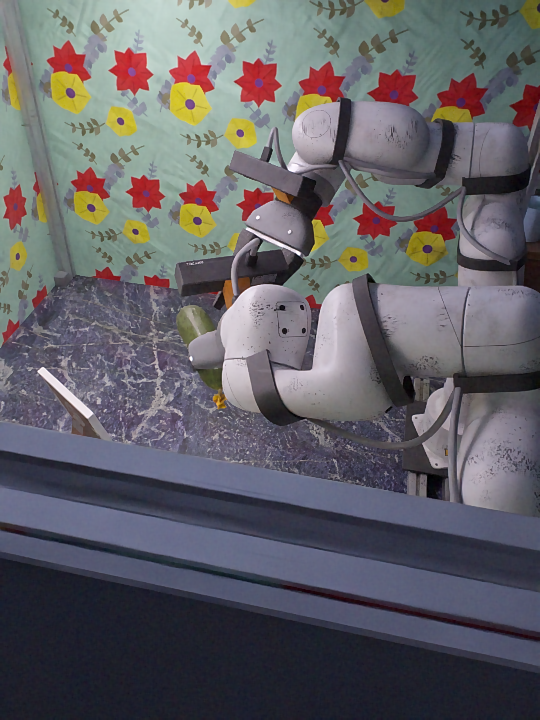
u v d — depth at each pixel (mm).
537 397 507
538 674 113
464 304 498
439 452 1081
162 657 143
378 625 118
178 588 123
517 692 119
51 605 138
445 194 1256
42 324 1424
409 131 753
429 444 1093
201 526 134
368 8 1077
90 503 139
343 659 125
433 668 120
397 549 139
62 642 149
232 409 1226
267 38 1141
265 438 1168
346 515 138
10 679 173
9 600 141
